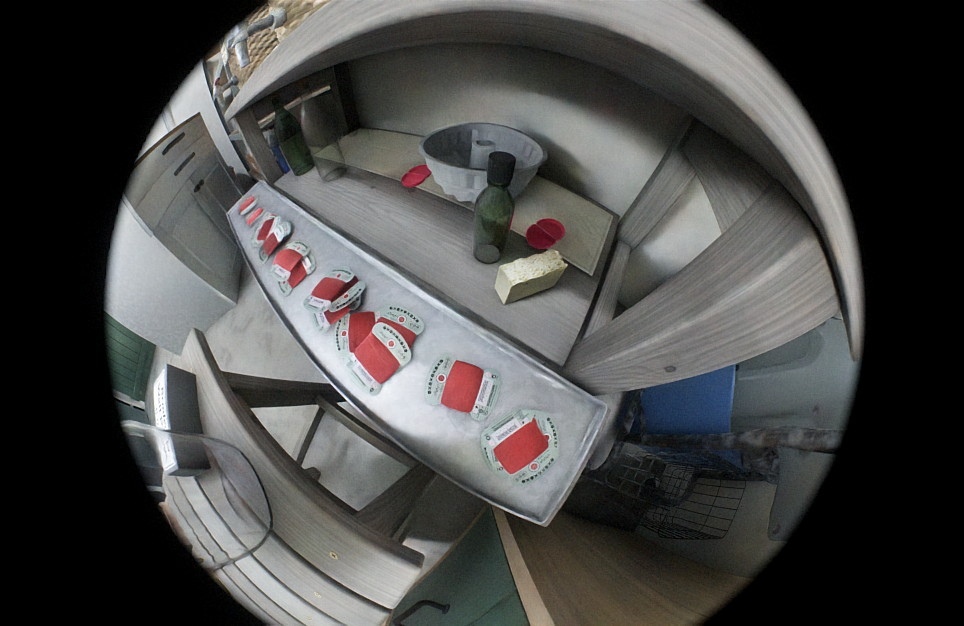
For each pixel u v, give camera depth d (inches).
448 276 12.72
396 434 8.73
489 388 9.90
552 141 15.78
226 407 3.21
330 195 15.51
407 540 13.73
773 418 3.29
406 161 17.89
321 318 10.31
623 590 3.18
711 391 7.88
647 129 10.09
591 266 13.99
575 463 8.53
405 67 13.61
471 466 8.49
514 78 11.95
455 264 13.10
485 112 16.17
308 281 11.51
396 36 2.57
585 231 15.41
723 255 3.09
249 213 14.30
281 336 20.89
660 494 13.76
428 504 15.88
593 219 16.21
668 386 12.11
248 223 13.35
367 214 14.52
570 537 9.65
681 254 16.08
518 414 9.02
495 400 9.70
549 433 8.98
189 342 3.51
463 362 10.24
